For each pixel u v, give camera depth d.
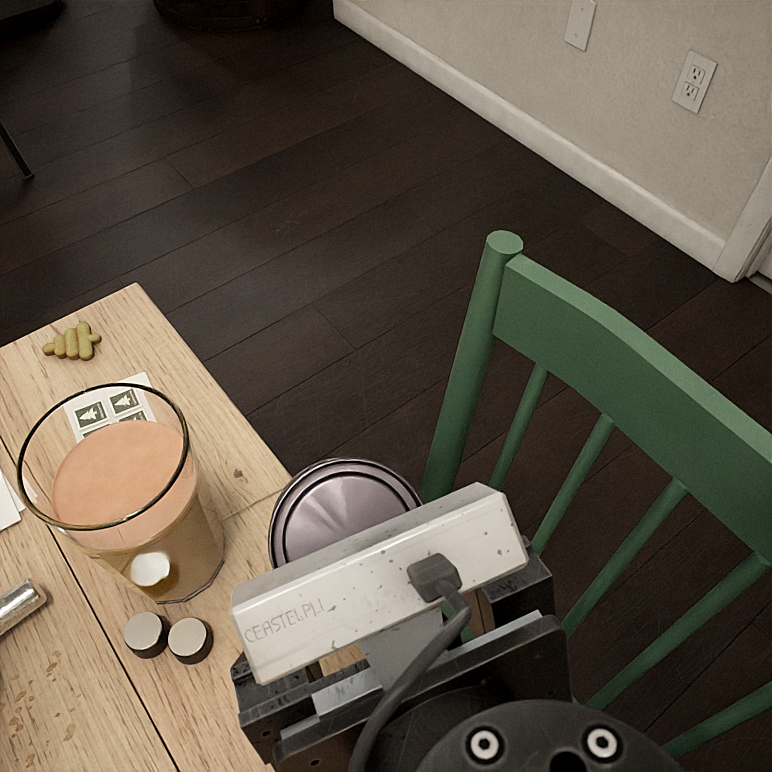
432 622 0.218
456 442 0.641
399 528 0.218
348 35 2.375
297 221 1.815
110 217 1.828
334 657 0.444
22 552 0.486
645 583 1.241
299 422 1.446
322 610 0.206
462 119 2.082
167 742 0.416
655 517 0.479
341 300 1.649
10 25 2.379
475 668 0.224
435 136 2.032
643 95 1.624
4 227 1.806
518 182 1.906
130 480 0.389
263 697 0.235
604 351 0.453
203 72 2.241
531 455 1.398
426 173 1.931
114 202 1.863
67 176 1.929
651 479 1.364
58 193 1.886
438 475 0.684
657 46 1.534
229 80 2.213
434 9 2.038
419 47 2.169
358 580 0.208
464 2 1.929
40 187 1.902
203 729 0.419
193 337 1.584
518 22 1.812
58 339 0.590
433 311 1.628
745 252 1.606
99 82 2.209
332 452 1.403
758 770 1.067
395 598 0.210
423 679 0.224
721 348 1.559
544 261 1.724
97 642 0.450
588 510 1.326
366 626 0.208
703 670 1.154
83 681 0.436
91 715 0.424
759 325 1.598
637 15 1.535
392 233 1.787
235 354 1.554
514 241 0.485
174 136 2.037
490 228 1.797
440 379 1.511
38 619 0.459
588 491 1.350
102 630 0.455
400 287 1.674
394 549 0.209
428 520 0.215
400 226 1.803
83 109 2.121
